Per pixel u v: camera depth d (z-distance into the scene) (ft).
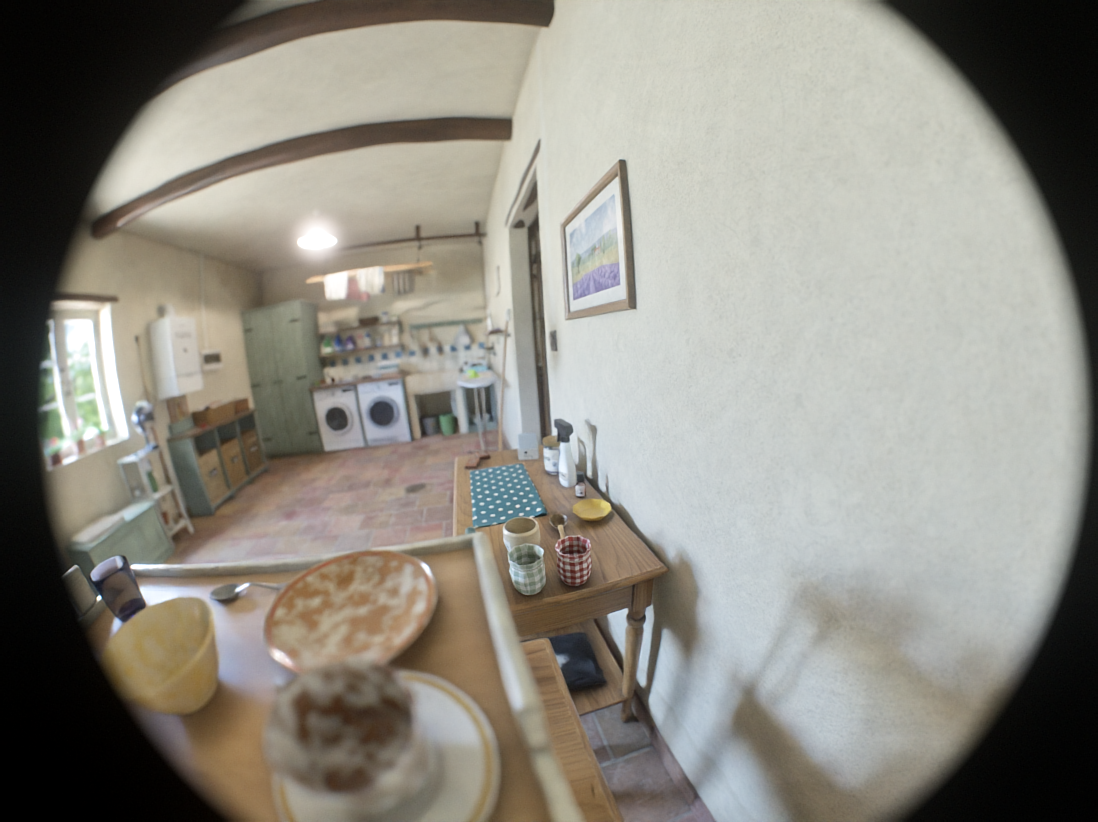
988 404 0.439
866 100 0.495
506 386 10.279
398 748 0.400
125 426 4.235
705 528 1.744
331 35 2.092
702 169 1.303
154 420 4.800
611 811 0.689
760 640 1.301
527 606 1.803
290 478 9.767
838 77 0.531
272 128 3.482
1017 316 0.329
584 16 1.821
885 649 0.680
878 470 0.790
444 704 0.521
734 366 1.413
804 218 0.895
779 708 1.106
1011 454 0.378
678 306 1.748
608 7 1.468
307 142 4.160
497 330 8.826
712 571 1.692
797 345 1.063
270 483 9.272
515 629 1.947
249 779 0.246
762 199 1.043
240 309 9.946
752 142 0.982
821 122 0.676
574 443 4.017
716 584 1.658
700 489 1.768
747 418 1.376
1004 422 0.397
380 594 0.876
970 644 0.399
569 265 3.320
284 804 0.217
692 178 1.388
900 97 0.394
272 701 0.448
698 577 1.826
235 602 0.722
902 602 0.659
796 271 0.995
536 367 8.120
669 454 2.048
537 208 5.974
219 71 1.642
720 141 1.136
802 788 0.815
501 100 4.664
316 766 0.295
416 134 4.891
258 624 0.666
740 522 1.466
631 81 1.583
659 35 1.176
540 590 1.915
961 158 0.329
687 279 1.627
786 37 0.599
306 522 6.983
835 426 0.946
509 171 6.145
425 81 3.730
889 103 0.435
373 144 4.786
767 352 1.213
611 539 2.429
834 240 0.811
